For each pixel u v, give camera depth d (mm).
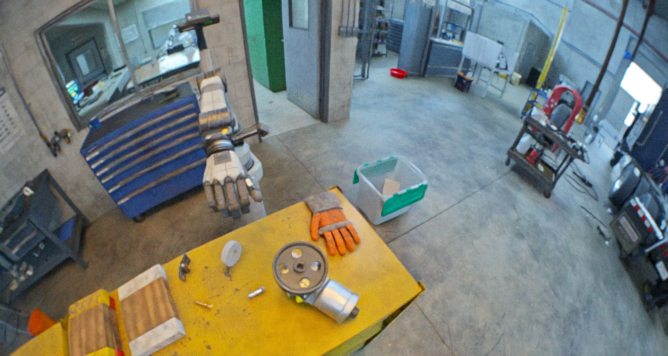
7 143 811
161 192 1863
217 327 617
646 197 1196
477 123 3272
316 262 620
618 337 1186
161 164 1644
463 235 1950
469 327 1502
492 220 2059
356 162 2453
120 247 1871
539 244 1905
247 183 422
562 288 1614
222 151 438
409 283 691
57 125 1149
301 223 811
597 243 1928
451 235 1949
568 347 1291
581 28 2833
